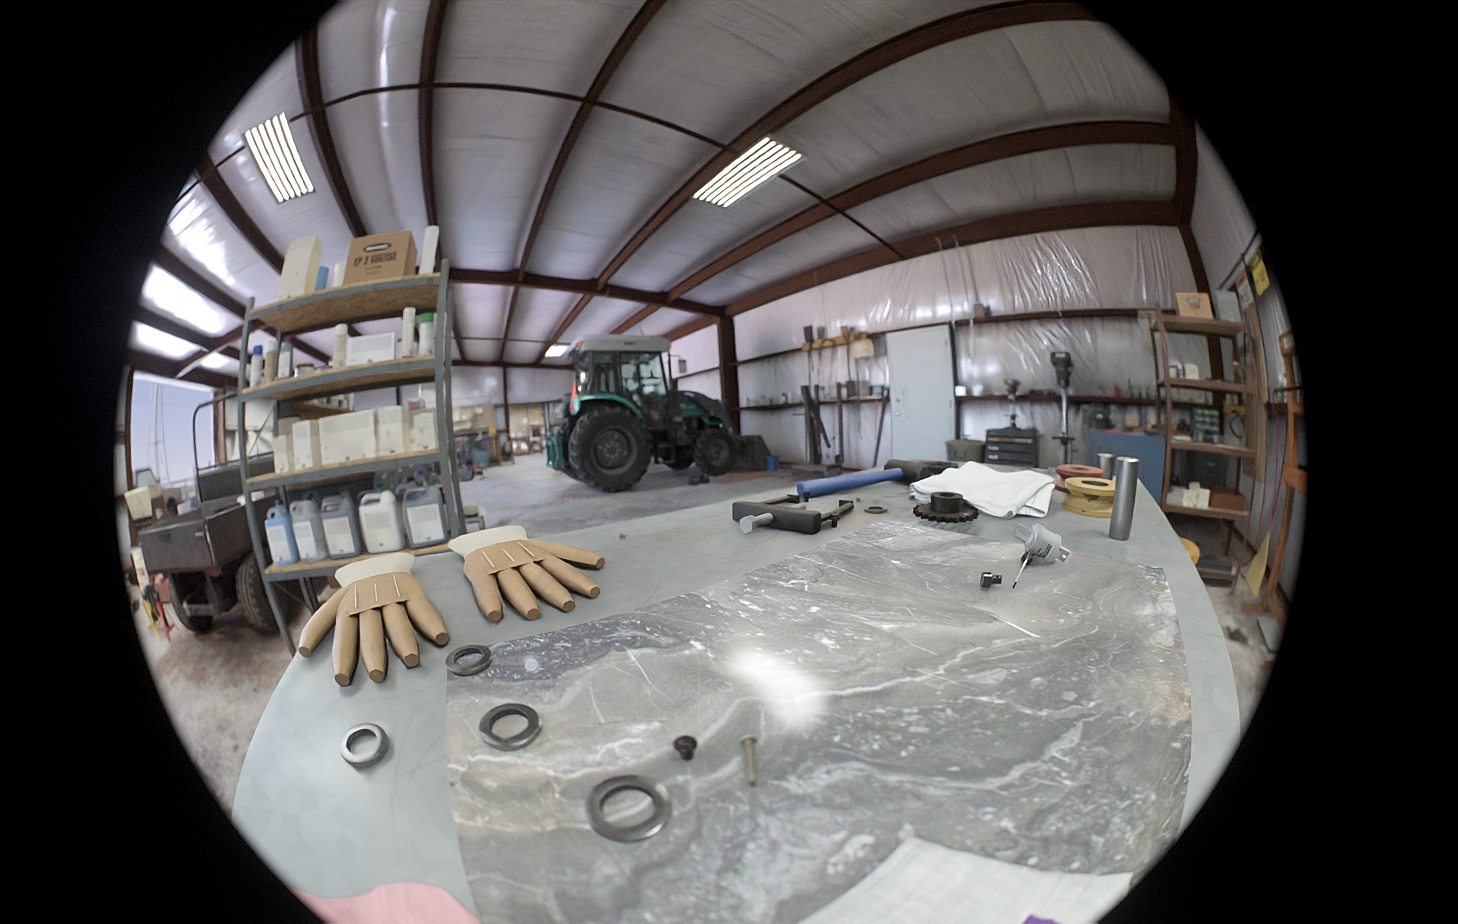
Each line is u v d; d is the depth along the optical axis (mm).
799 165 3058
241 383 624
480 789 94
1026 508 390
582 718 153
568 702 164
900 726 130
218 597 553
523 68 1441
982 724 113
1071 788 53
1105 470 494
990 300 3670
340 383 1165
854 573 310
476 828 73
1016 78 917
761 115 2381
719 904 57
